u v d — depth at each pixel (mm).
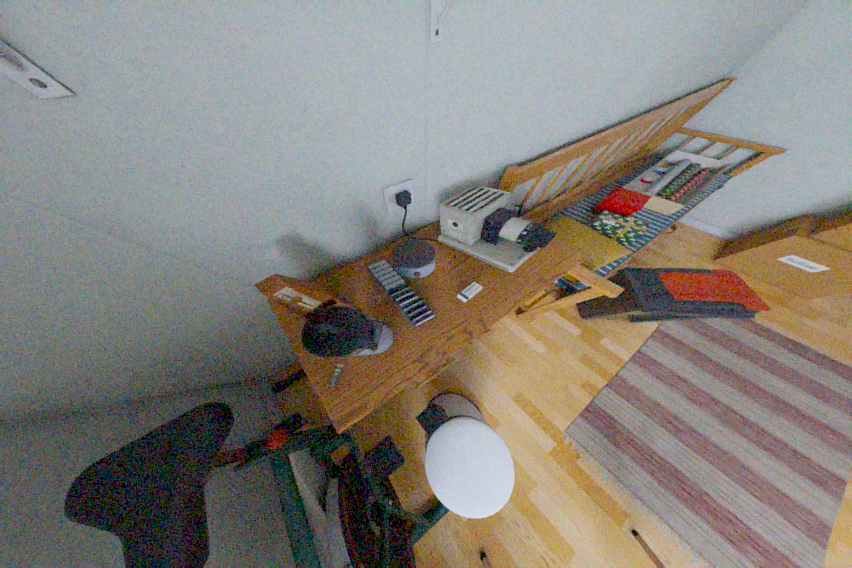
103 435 501
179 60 186
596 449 874
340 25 221
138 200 248
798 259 1167
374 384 402
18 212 206
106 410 536
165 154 229
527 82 423
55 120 177
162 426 355
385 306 501
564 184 1016
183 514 298
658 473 826
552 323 1208
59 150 190
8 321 276
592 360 1084
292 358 1073
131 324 383
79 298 300
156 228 281
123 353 429
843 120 995
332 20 215
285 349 913
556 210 1188
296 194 350
